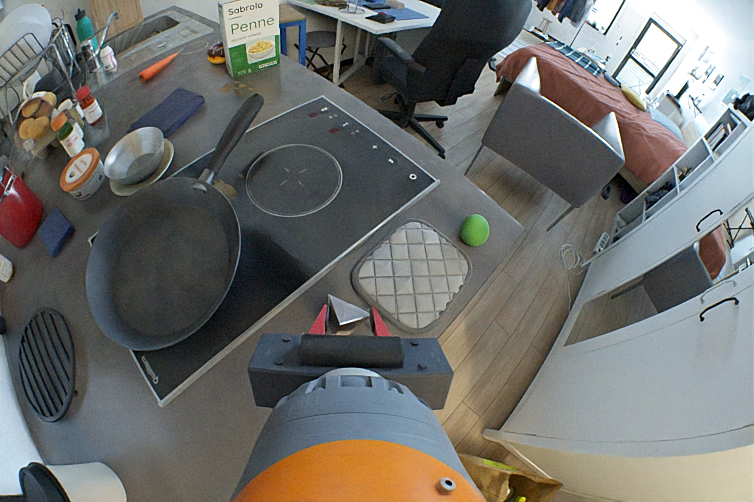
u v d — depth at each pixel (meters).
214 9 1.054
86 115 0.380
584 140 1.091
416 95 1.277
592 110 1.736
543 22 4.549
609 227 1.822
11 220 0.213
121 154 0.356
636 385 0.522
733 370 0.220
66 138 0.314
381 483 0.066
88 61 0.479
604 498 0.559
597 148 1.071
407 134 0.502
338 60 1.605
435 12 1.448
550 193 1.837
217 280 0.317
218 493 0.207
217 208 0.345
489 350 1.246
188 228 0.340
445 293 0.355
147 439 0.215
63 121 0.289
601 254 1.389
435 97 1.334
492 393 1.149
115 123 0.426
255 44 0.485
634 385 0.530
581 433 0.578
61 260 0.280
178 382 0.256
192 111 0.443
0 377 0.126
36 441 0.131
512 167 1.882
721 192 0.520
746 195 0.363
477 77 1.338
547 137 1.205
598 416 0.573
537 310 1.383
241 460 0.234
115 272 0.290
